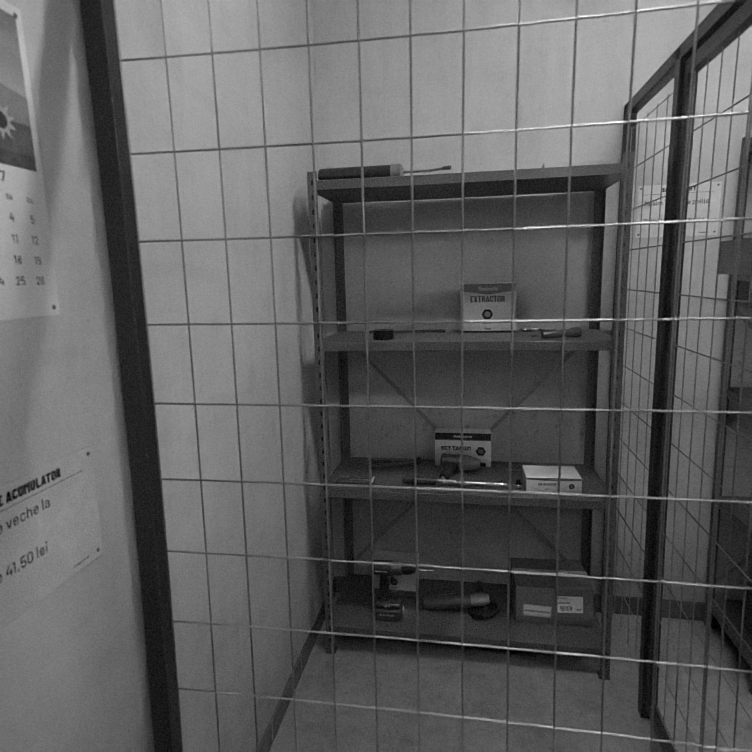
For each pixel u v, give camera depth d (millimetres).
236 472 1633
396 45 2364
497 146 2365
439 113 2380
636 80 2245
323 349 2167
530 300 2446
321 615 2547
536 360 2485
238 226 1640
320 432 2225
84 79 997
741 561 2476
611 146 2297
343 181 2052
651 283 2358
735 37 1395
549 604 2326
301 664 2252
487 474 2390
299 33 2215
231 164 1593
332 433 2696
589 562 2546
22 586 861
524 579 2379
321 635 2499
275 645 1972
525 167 2361
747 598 2280
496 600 2517
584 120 2297
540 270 2419
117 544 1090
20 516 855
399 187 2056
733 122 2216
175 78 1297
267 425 1878
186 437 1346
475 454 2480
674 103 1699
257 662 1808
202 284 1422
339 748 1911
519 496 2150
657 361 1820
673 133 1702
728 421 2400
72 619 972
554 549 2586
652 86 1909
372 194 2217
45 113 907
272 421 1924
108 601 1066
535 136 2336
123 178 1020
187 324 1058
